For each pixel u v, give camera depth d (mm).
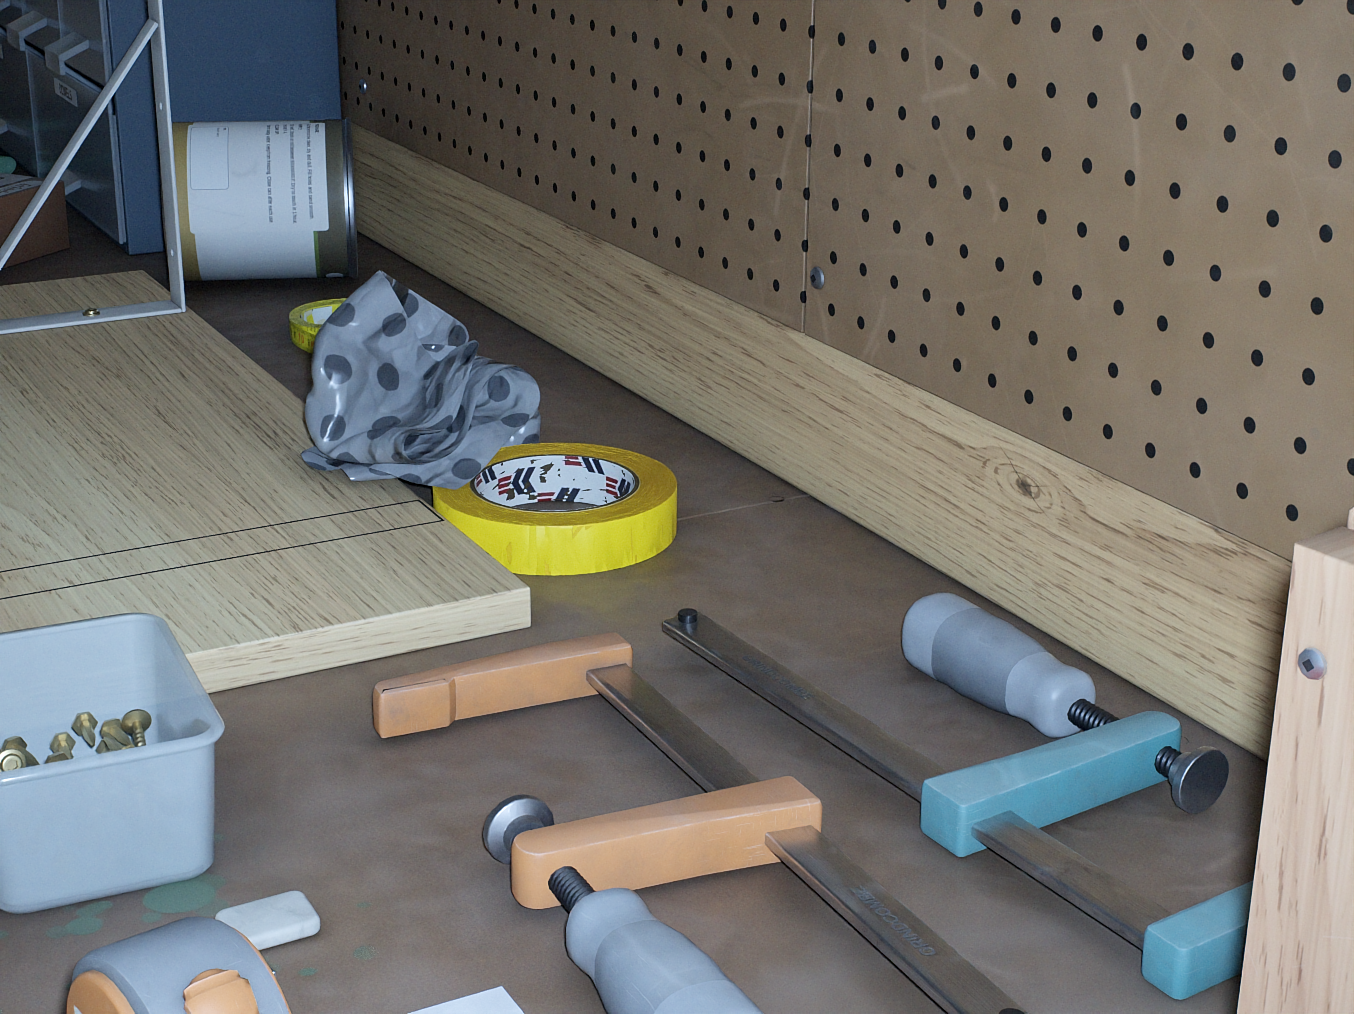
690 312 1131
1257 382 753
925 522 964
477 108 1329
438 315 1101
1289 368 738
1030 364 868
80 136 1234
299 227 1385
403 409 1034
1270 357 745
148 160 1486
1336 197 705
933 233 914
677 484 1070
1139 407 812
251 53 1498
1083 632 873
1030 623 905
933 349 928
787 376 1052
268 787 764
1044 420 866
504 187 1312
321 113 1537
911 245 930
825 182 984
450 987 646
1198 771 743
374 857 718
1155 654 834
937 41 889
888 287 952
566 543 949
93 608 867
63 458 1040
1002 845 705
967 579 941
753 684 819
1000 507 910
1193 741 807
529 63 1250
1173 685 828
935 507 954
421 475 998
